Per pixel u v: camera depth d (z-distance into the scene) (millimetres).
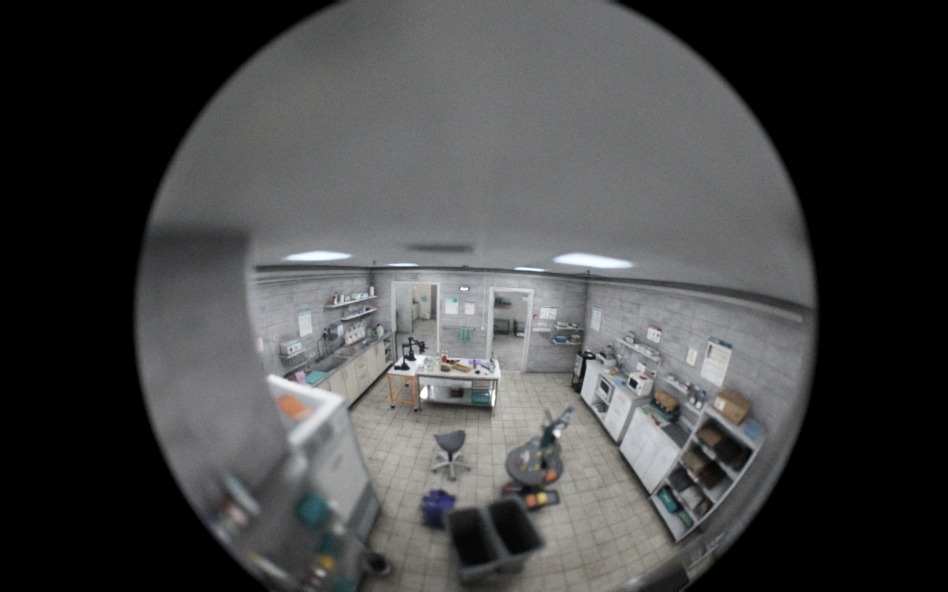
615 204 384
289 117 94
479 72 109
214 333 334
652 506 1210
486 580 819
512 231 847
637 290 3014
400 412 3458
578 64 73
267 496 323
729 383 1035
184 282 179
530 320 5169
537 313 5146
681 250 585
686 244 490
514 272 4989
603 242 816
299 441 783
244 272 473
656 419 1849
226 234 343
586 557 899
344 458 1171
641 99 83
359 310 4415
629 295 3255
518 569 891
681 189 210
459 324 5245
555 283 5003
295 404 1062
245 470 318
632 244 731
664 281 2325
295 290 2533
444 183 391
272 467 477
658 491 1308
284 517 388
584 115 145
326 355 3365
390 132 198
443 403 3893
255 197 248
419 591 627
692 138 93
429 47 66
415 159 283
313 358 2981
